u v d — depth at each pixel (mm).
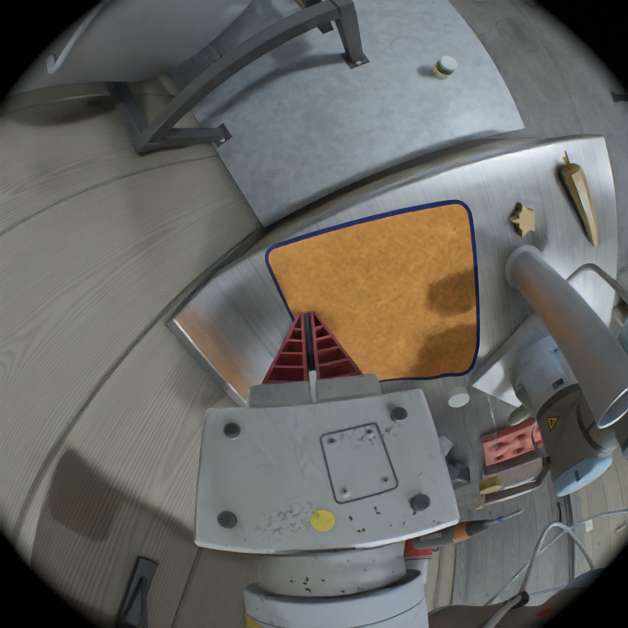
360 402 93
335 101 369
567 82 393
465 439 464
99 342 195
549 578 537
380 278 302
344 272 307
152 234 287
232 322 355
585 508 774
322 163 447
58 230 163
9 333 103
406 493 66
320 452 79
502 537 1176
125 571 104
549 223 211
